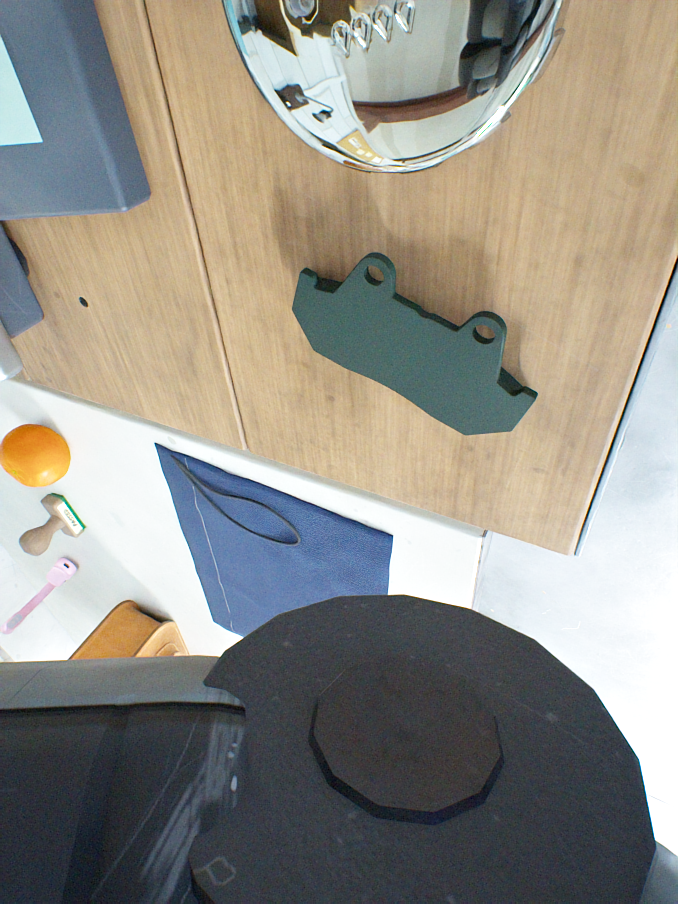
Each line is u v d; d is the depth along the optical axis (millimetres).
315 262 200
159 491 548
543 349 181
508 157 151
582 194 148
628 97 131
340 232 188
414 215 173
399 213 174
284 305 219
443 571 419
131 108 195
